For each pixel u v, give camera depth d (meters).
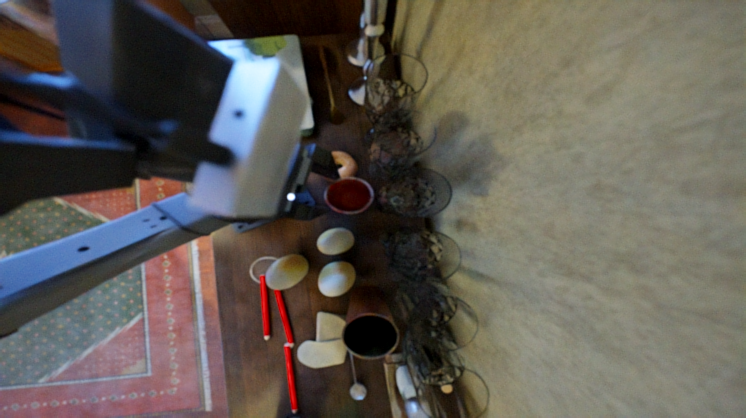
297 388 0.325
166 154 0.110
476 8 0.175
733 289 0.073
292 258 0.292
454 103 0.234
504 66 0.156
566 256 0.131
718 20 0.067
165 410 1.050
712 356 0.080
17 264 0.131
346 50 0.370
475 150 0.209
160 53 0.072
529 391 0.186
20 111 1.198
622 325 0.107
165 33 0.068
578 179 0.117
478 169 0.209
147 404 1.052
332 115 0.341
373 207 0.352
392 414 0.313
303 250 0.345
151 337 1.082
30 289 0.128
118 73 0.070
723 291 0.075
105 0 0.058
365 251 0.345
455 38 0.212
